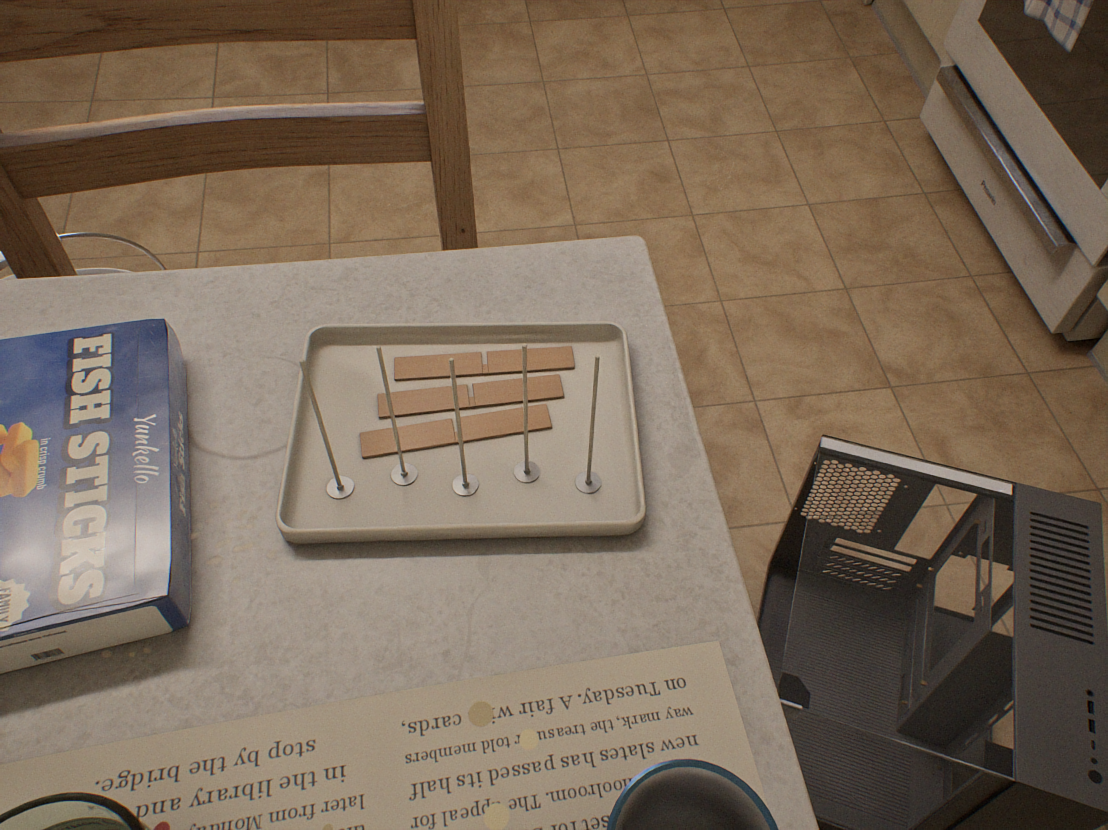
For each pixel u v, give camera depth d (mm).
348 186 1825
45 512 477
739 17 2211
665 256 1732
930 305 1671
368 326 585
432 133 828
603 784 438
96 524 474
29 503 480
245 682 464
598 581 500
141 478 491
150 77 2005
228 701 458
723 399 1533
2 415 513
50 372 531
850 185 1863
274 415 561
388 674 467
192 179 1821
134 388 526
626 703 461
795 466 1456
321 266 638
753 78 2071
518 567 504
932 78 2006
